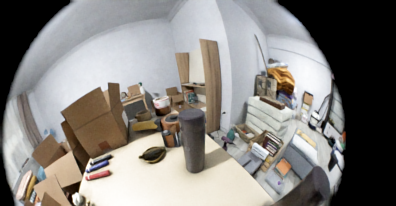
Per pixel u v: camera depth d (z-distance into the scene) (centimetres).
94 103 26.1
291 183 49.6
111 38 109.5
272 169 75.9
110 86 28.5
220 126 155.5
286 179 57.1
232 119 133.3
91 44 95.4
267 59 137.1
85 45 88.5
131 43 136.0
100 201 19.4
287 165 62.5
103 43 108.9
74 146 31.9
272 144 77.4
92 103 25.7
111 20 61.9
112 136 35.7
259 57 110.5
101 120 30.8
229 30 57.3
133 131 49.4
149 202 19.3
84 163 36.4
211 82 108.8
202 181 21.6
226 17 44.2
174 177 24.0
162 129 43.1
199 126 16.0
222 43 73.3
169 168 26.7
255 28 65.8
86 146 32.2
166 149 33.4
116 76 167.7
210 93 117.3
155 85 211.8
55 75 81.5
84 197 20.0
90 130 30.4
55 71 75.6
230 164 23.4
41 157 21.7
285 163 65.8
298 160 50.0
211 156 27.2
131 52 149.2
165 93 230.6
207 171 23.5
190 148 18.8
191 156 20.1
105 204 18.8
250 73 112.5
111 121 32.8
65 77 104.3
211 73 101.7
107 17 48.1
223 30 57.7
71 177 29.0
